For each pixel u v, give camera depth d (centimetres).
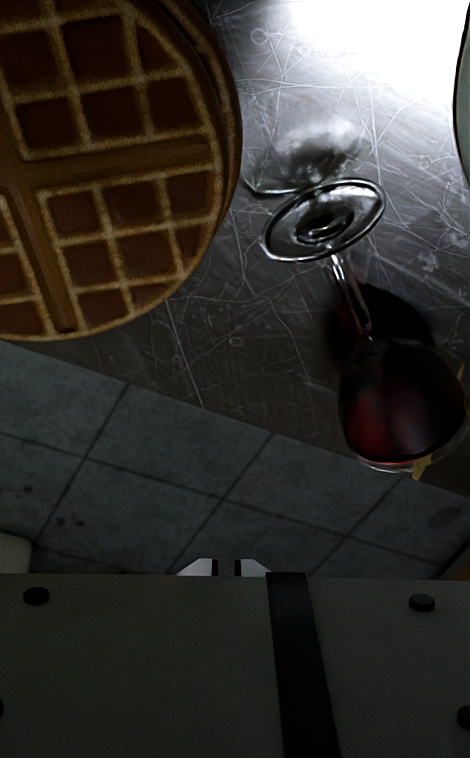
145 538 187.5
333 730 16.5
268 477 176.1
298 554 193.6
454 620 20.6
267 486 177.9
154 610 20.8
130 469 172.7
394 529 189.0
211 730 16.6
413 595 21.3
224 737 16.4
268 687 17.9
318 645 19.2
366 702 17.5
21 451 167.9
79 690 17.7
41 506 178.9
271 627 19.9
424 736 16.5
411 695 17.7
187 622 20.3
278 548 191.9
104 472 172.9
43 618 20.4
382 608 21.1
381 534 190.0
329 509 183.6
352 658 19.0
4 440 165.7
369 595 21.7
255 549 191.7
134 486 176.1
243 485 177.4
